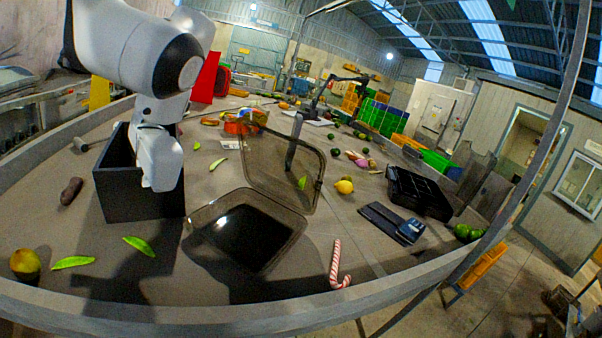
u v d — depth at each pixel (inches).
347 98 263.01
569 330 25.21
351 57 396.78
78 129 18.95
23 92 28.98
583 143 68.16
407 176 39.59
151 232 13.58
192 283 11.49
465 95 211.86
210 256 14.08
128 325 5.92
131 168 11.85
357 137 68.16
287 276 14.84
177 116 11.30
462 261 20.25
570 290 52.61
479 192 39.30
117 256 10.32
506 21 143.66
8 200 6.73
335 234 21.24
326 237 20.43
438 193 35.68
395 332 35.62
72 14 3.64
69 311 4.34
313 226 21.46
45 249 6.97
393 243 22.29
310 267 16.33
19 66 31.06
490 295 49.21
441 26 239.28
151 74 6.36
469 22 186.34
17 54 27.82
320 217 23.26
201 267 12.91
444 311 42.38
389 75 448.63
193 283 11.52
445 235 26.73
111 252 10.29
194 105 49.53
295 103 91.43
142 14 5.78
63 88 33.14
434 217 30.39
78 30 4.18
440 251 22.83
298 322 10.65
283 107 76.63
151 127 11.43
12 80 30.09
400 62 440.96
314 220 22.44
